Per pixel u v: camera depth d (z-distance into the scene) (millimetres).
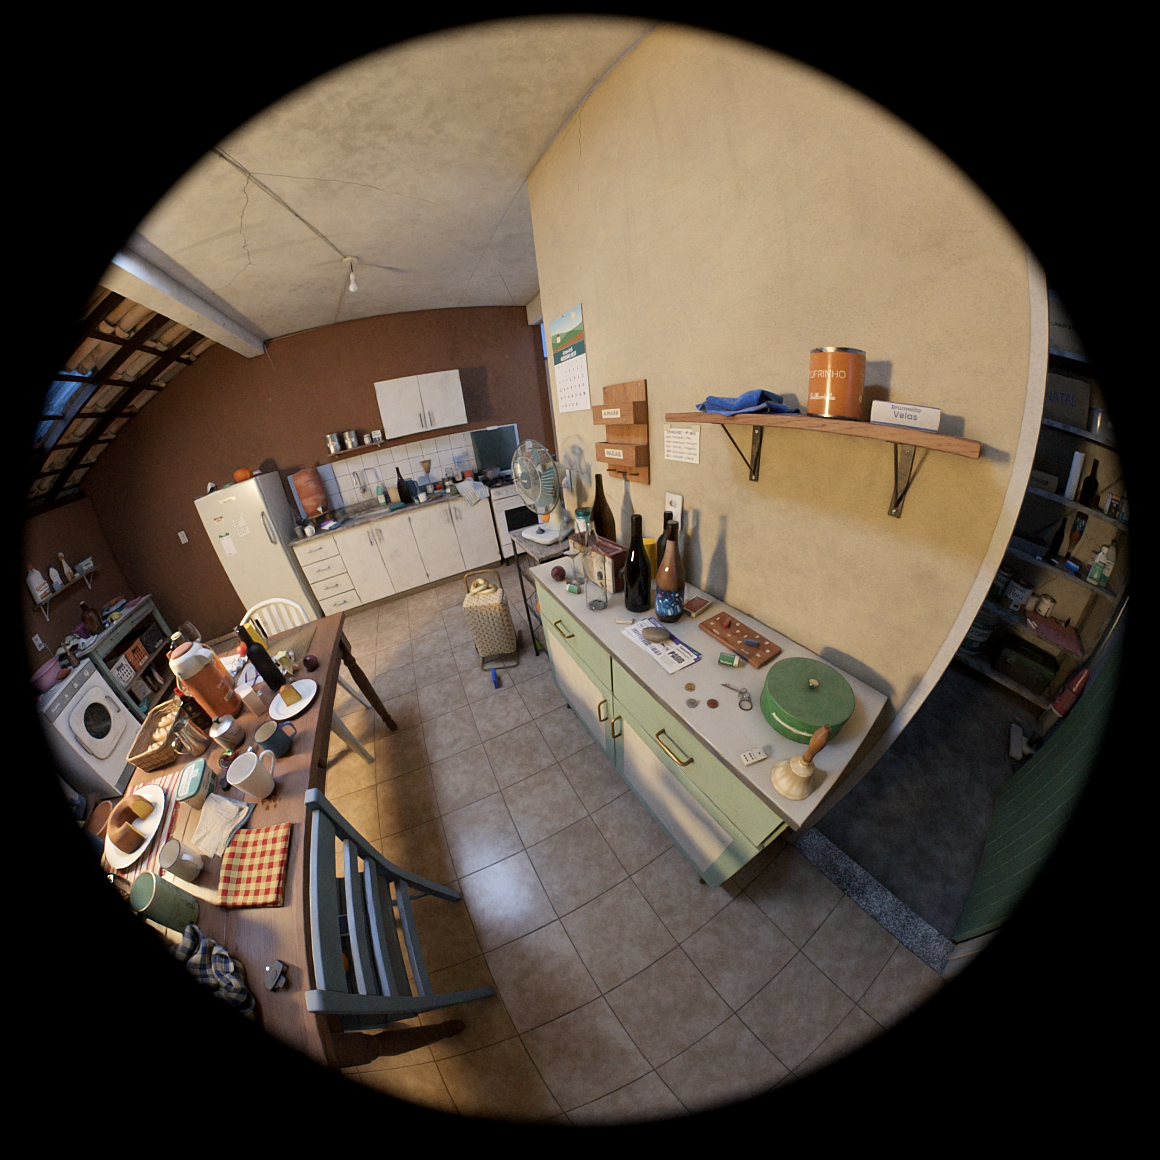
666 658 756
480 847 1022
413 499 2778
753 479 723
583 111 540
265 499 1957
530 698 1742
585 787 1245
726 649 760
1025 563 979
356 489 2756
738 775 483
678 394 840
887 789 916
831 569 611
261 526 1960
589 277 944
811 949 525
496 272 1965
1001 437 250
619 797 1187
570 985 577
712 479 846
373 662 2100
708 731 564
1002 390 223
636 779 977
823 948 513
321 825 411
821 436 541
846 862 738
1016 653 943
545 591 1210
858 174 223
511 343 2933
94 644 928
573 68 358
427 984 395
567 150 698
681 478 951
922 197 168
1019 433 221
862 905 582
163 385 1391
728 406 568
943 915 395
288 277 1167
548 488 1290
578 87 444
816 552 634
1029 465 219
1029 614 915
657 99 369
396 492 2811
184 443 1710
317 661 953
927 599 430
